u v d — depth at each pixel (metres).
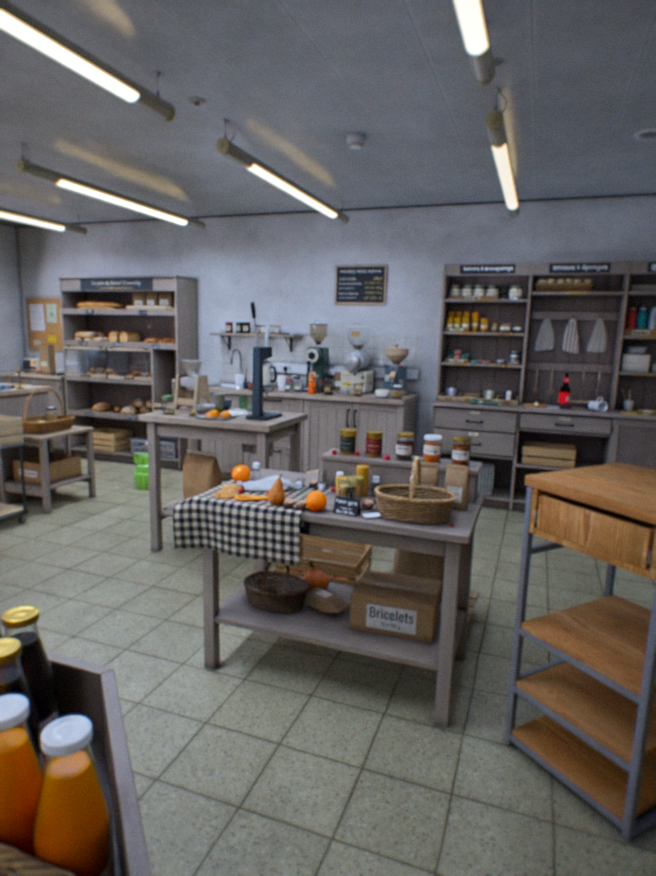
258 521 2.239
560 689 1.982
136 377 5.989
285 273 5.643
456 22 2.110
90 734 0.658
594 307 4.734
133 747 2.017
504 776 1.926
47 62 2.511
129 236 6.183
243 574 3.476
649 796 1.773
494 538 4.207
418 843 1.664
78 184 4.034
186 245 5.966
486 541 4.141
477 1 1.689
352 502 2.176
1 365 6.655
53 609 2.987
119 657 2.567
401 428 4.865
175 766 1.934
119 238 6.230
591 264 4.498
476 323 4.962
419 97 2.783
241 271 5.800
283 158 3.813
